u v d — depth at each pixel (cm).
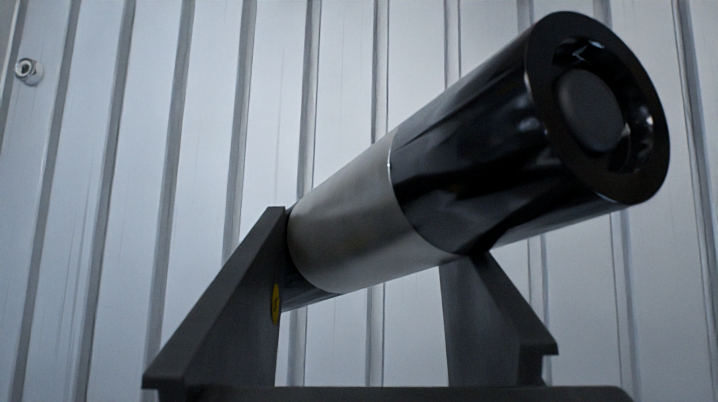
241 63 37.6
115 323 34.6
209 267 34.4
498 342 7.4
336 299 32.7
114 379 33.8
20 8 41.9
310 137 36.5
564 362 29.9
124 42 39.8
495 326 7.6
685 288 29.7
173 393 5.8
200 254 34.7
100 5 40.2
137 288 34.9
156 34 38.9
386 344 31.7
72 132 38.2
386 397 6.3
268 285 11.0
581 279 30.7
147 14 39.4
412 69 35.1
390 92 35.0
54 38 40.3
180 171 36.2
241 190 35.3
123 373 33.8
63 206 37.0
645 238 30.6
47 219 37.0
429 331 31.4
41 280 36.1
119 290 35.0
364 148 34.5
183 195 35.8
